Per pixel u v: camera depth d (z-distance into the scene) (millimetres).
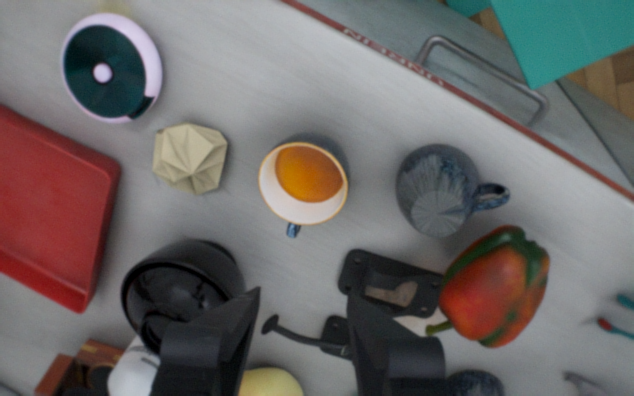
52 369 540
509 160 405
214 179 443
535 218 422
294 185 418
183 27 404
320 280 489
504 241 399
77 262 536
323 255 476
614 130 826
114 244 517
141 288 420
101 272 538
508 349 487
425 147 406
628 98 1197
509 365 495
